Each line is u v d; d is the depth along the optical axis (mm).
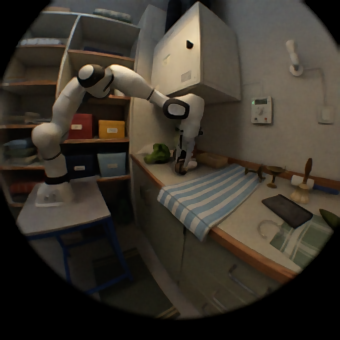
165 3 825
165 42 718
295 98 412
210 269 234
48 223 230
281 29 381
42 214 252
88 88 385
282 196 292
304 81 359
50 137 310
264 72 532
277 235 163
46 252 380
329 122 277
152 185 582
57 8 411
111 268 512
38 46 401
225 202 325
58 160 373
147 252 741
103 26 740
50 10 376
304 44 308
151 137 1032
